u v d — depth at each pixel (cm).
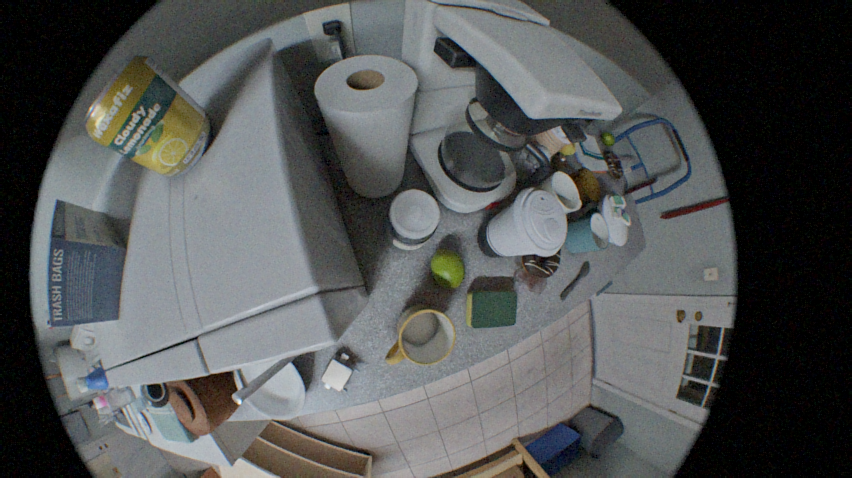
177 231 11.7
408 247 35.1
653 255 57.4
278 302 11.6
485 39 8.8
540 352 127.1
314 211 16.4
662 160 31.0
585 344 126.5
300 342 11.6
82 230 5.9
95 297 7.8
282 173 11.8
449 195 35.4
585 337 126.8
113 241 10.3
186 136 9.0
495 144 23.1
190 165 11.2
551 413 124.7
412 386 38.2
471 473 109.8
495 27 8.7
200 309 11.5
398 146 24.6
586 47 15.0
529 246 23.2
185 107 7.5
